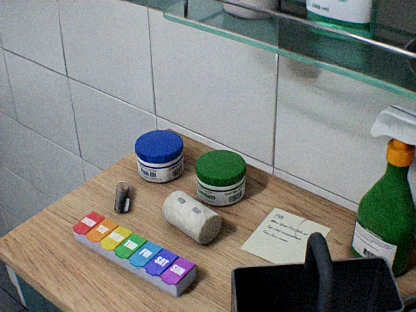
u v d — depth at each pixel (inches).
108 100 43.85
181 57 36.44
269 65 32.11
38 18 45.15
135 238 29.94
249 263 29.69
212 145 38.40
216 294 28.01
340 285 24.57
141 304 27.55
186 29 35.01
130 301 27.71
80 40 42.70
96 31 40.92
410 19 25.30
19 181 62.51
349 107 29.86
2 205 69.71
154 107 40.62
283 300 24.90
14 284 64.76
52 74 47.57
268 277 24.00
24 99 52.90
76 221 32.59
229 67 34.16
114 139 45.76
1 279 70.80
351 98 29.52
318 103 31.09
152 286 28.51
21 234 31.70
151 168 34.70
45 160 55.66
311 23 22.34
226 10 26.58
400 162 25.32
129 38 38.89
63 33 43.76
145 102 40.97
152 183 35.36
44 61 47.47
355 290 24.83
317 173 33.45
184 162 37.07
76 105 47.22
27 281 29.85
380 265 23.94
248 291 24.43
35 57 48.16
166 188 34.94
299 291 24.62
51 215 33.03
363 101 29.11
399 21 25.72
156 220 32.59
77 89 46.02
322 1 23.41
